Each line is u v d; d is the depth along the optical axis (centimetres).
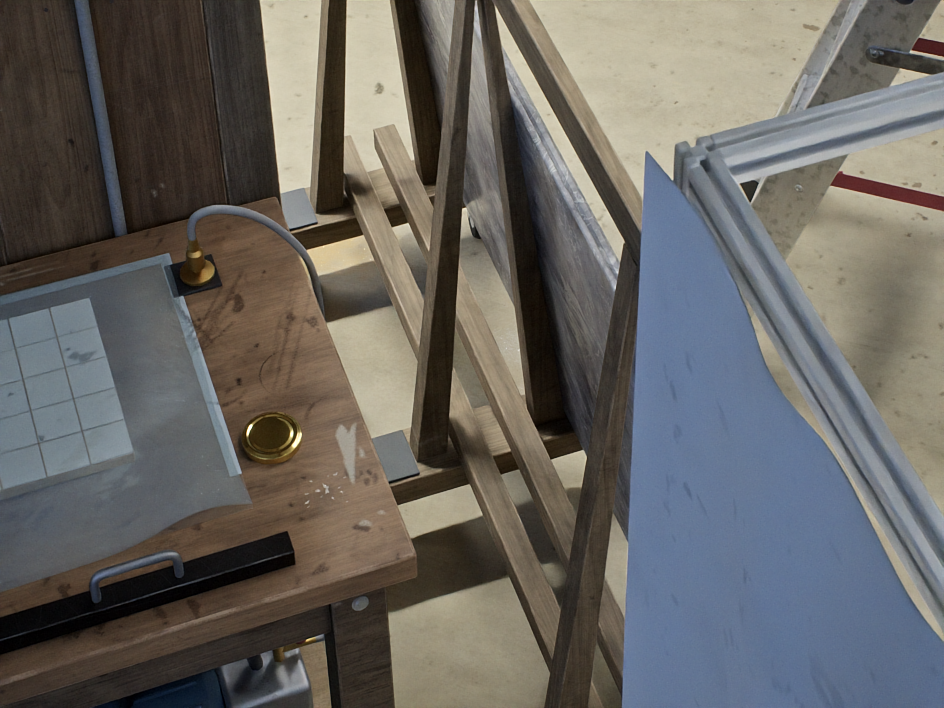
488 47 283.8
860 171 394.6
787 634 109.3
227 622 230.3
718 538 119.3
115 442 244.3
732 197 111.7
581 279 281.4
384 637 245.2
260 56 265.0
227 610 229.6
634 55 420.3
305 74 419.1
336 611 239.8
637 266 234.5
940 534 95.7
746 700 116.7
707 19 427.6
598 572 263.5
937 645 92.0
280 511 239.0
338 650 243.9
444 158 294.0
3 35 251.3
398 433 328.7
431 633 324.3
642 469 127.7
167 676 238.5
